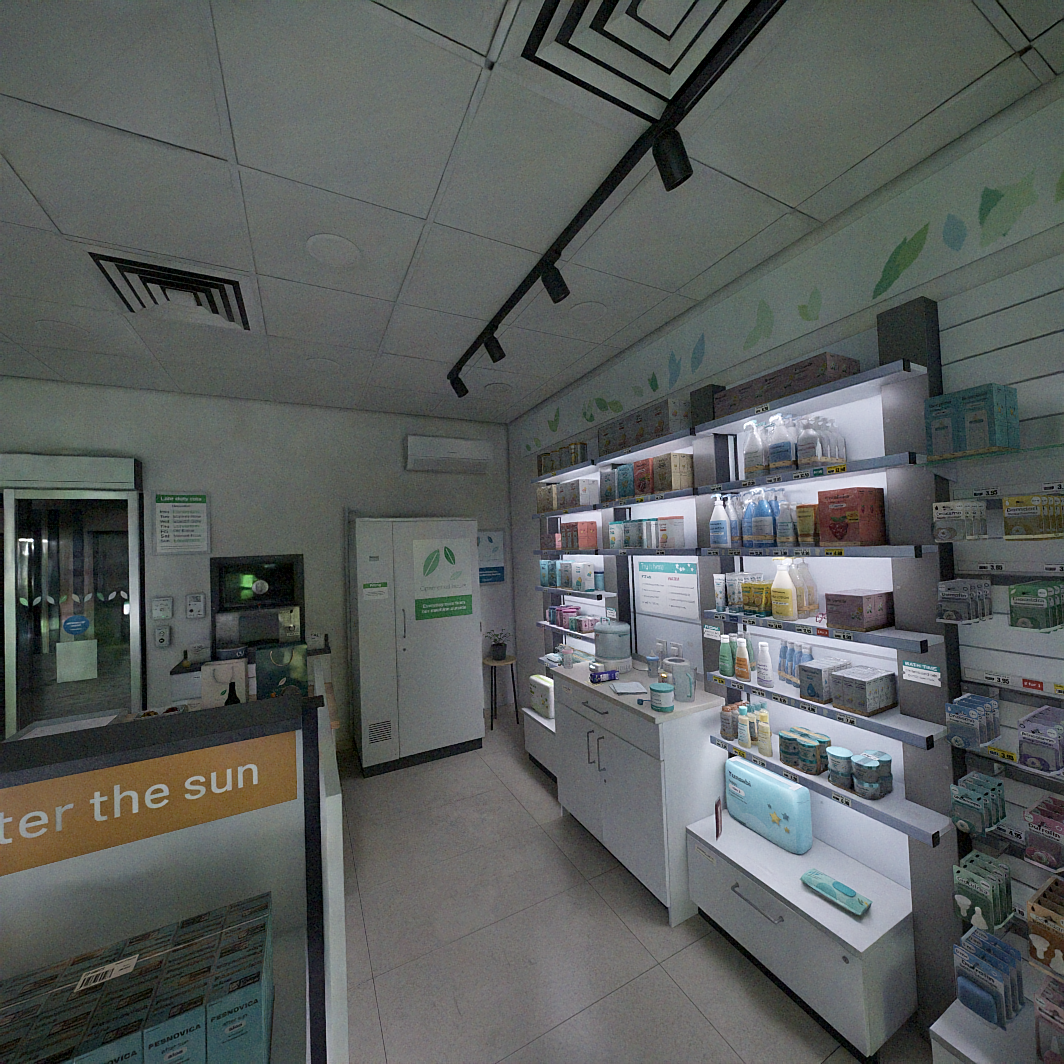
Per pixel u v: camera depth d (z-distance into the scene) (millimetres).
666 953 1796
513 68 1156
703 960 1760
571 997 1637
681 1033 1504
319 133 1322
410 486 4104
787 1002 1590
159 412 3292
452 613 3570
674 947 1821
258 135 1321
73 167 1404
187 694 2981
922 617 1433
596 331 2640
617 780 2193
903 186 1554
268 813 731
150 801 664
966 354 1395
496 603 4442
